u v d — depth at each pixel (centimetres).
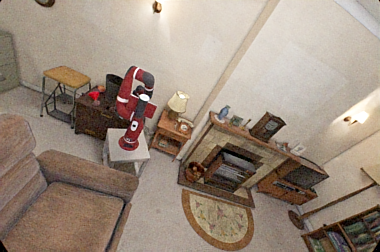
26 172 93.5
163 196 190.2
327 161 277.1
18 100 197.6
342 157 260.5
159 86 209.4
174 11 160.0
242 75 165.5
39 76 209.4
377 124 227.4
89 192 118.7
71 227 99.4
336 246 206.9
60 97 199.1
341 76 161.2
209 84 204.4
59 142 181.3
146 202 175.8
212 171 218.7
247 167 211.9
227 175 226.3
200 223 185.1
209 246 171.7
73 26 172.7
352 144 251.5
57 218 99.6
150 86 135.6
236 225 205.2
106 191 123.6
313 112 187.2
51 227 95.5
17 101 196.0
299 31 139.9
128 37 176.2
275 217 249.3
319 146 257.6
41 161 108.7
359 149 244.9
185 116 235.7
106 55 189.0
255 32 150.0
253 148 208.6
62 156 115.7
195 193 213.3
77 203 109.7
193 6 156.8
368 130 234.3
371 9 118.9
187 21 164.5
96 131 193.9
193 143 222.0
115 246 105.2
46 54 192.0
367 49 145.8
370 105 210.6
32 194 103.7
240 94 178.3
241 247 186.6
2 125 75.0
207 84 204.5
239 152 214.3
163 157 236.1
